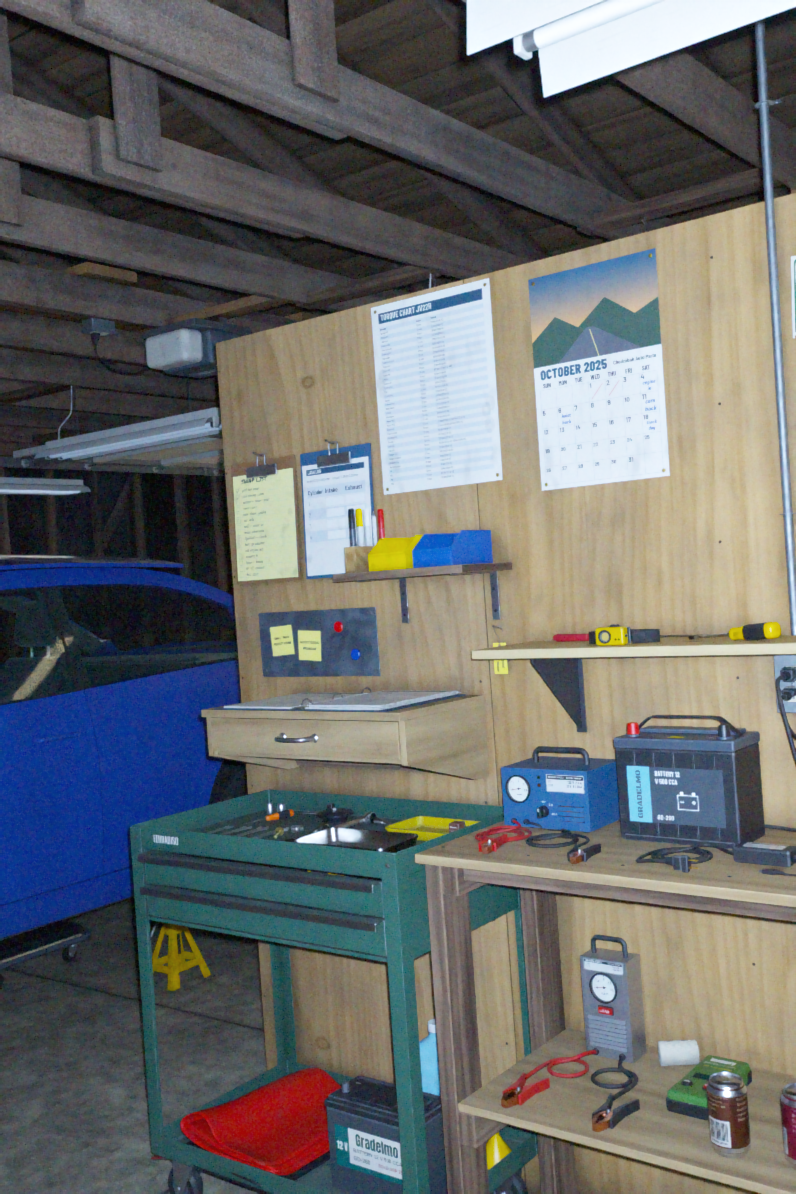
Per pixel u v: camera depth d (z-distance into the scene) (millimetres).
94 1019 4076
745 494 2318
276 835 2730
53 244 3593
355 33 4506
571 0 1499
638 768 2244
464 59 4574
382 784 2916
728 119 3053
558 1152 2561
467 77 4667
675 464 2403
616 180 5110
